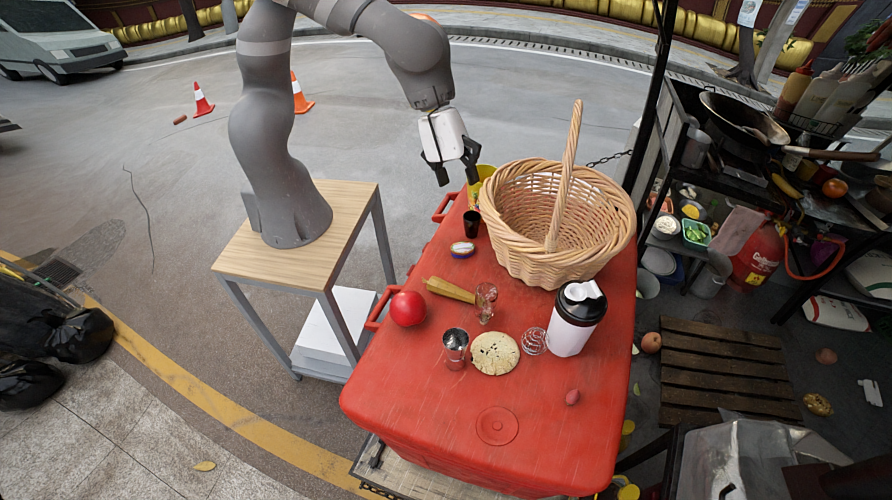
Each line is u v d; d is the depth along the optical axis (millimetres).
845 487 172
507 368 617
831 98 922
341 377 1400
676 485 458
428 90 675
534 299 736
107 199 2636
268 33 647
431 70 654
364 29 595
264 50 668
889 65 861
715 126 1072
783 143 939
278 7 639
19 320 1301
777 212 941
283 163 867
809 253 1159
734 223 1008
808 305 1233
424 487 925
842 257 912
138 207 2502
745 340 1177
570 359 636
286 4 583
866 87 854
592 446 517
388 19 579
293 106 872
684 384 1085
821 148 1089
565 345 607
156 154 3192
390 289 801
